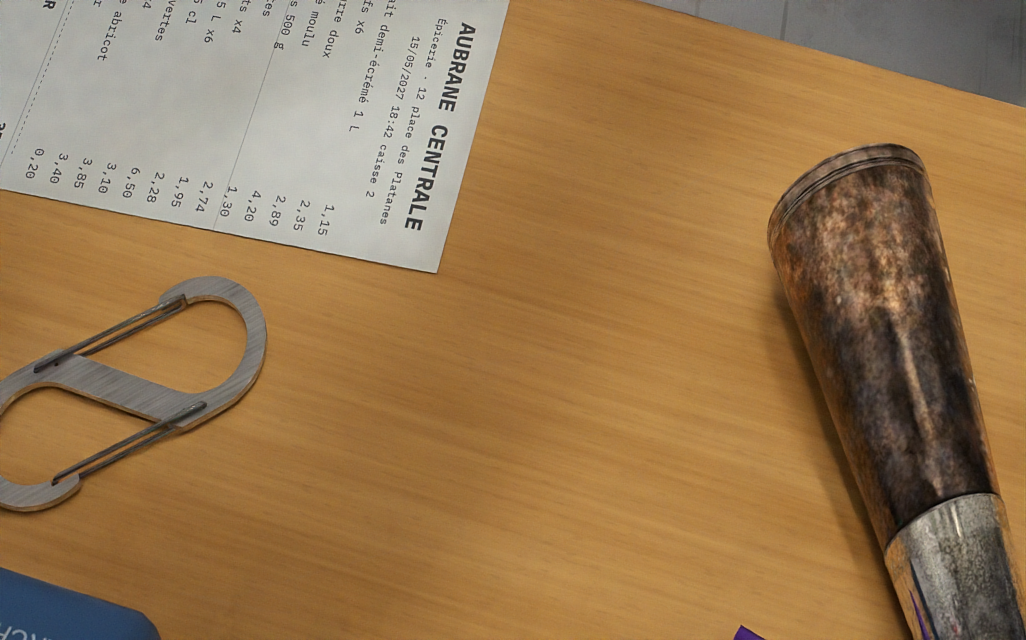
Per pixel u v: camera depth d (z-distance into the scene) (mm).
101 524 488
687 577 488
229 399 502
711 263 532
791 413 511
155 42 558
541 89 557
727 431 508
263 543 487
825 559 492
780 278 507
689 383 514
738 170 547
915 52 662
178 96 549
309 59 557
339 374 511
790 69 564
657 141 550
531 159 545
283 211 533
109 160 538
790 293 500
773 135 553
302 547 487
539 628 480
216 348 513
